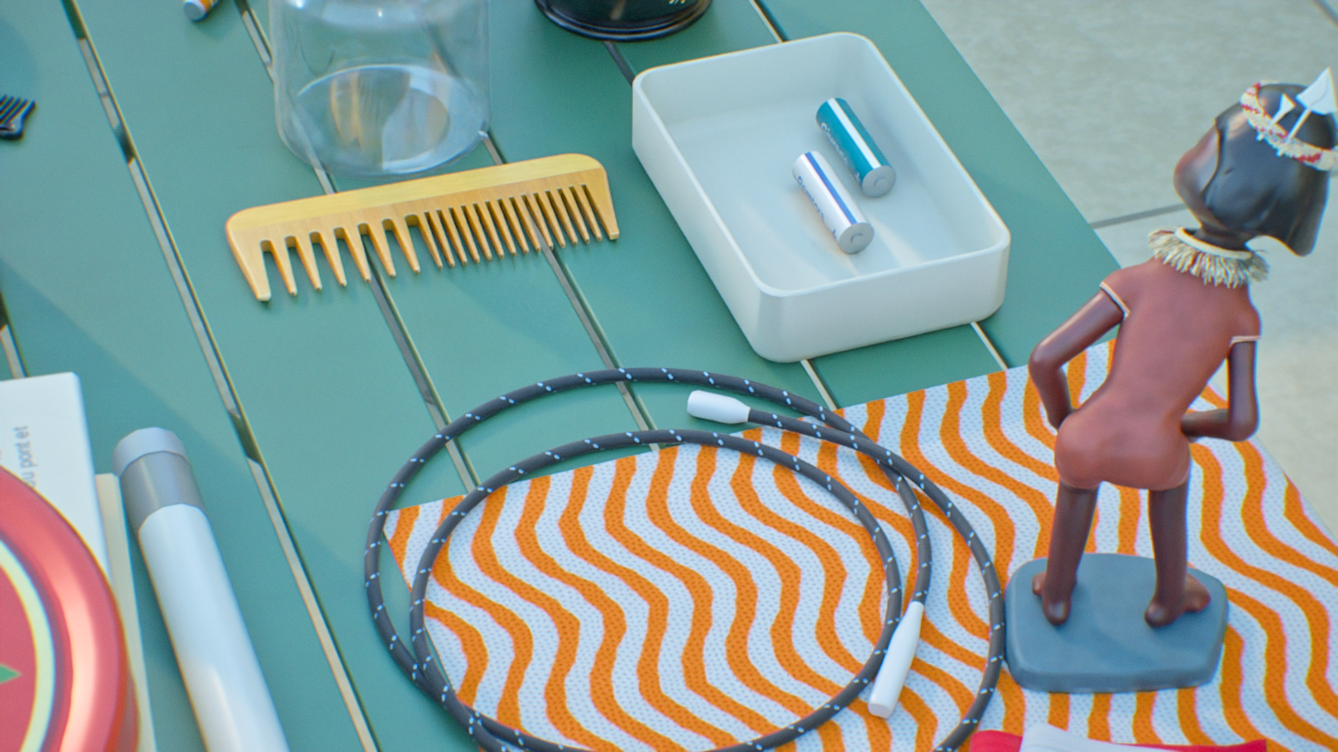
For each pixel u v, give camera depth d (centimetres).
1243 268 102.1
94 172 128.6
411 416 117.8
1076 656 107.8
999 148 131.0
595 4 134.0
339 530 113.1
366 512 113.9
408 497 114.5
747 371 120.1
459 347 120.8
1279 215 100.7
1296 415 230.1
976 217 123.1
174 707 106.5
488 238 125.8
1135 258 243.4
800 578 111.6
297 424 117.3
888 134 130.0
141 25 136.4
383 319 122.0
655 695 107.3
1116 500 115.0
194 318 235.9
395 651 108.1
